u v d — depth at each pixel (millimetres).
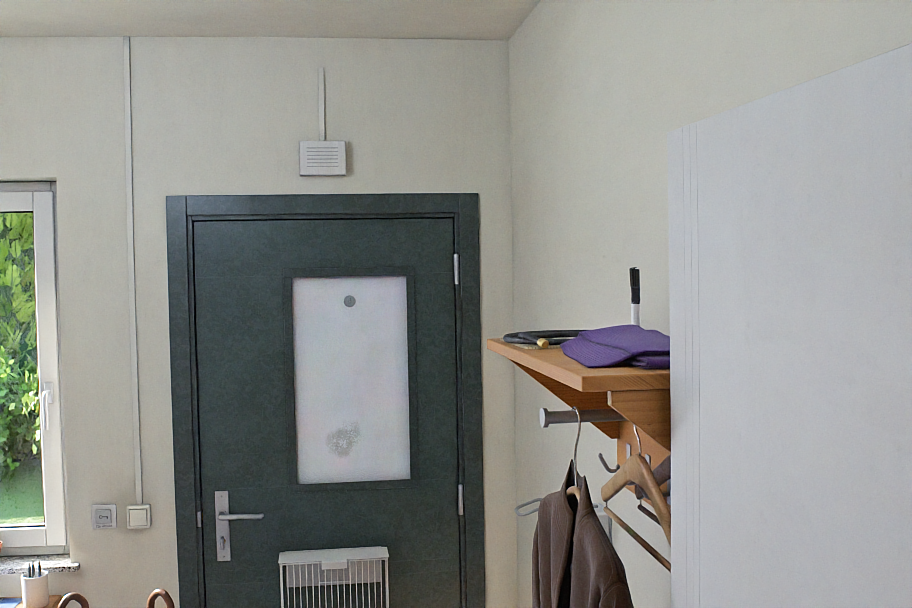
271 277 3036
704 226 1121
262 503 3053
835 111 842
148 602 2817
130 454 2976
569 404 1959
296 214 3027
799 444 918
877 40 1050
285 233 3038
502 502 3155
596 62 2135
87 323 2946
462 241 3095
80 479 2955
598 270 2163
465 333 3105
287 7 2664
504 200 3125
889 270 771
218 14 2716
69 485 2951
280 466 3058
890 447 774
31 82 2899
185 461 2988
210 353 3015
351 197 3039
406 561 3126
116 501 2974
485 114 3108
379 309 3107
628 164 1933
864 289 807
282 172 3019
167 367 2985
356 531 3099
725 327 1073
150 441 2984
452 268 3119
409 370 3103
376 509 3107
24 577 2849
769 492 979
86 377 2950
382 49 3053
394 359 3119
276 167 3016
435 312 3115
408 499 3121
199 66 2971
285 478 3061
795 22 1234
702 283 1131
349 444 3106
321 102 3018
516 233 3059
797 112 906
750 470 1020
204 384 3015
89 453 2957
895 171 759
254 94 2999
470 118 3101
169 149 2966
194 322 2993
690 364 1170
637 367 1331
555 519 1571
